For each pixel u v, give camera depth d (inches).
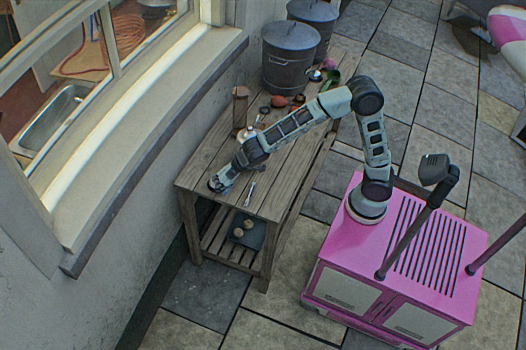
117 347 71.10
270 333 86.87
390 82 121.51
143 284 73.16
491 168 112.36
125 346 74.97
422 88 123.03
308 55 62.51
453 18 150.39
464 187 107.66
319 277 73.05
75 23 31.02
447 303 66.13
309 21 64.49
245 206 61.65
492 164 113.12
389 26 137.30
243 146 52.75
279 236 88.58
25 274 37.54
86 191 44.86
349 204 69.15
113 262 57.85
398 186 104.74
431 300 66.01
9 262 34.12
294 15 64.30
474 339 90.86
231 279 90.30
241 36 60.61
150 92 51.43
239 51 62.19
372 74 122.06
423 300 65.85
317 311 89.64
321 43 70.53
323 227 97.37
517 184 111.56
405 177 106.09
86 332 57.05
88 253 46.26
